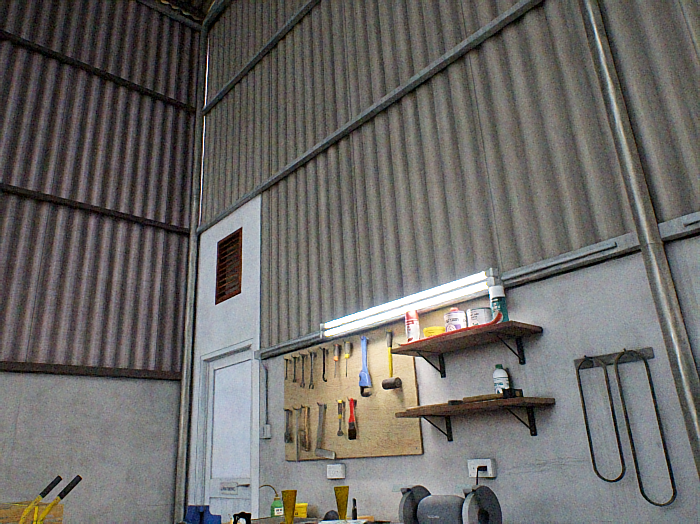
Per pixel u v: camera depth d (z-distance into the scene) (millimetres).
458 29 3057
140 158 4992
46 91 4576
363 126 3512
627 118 2123
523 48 2687
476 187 2734
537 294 2344
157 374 4452
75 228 4405
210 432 4346
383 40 3526
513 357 2373
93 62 4965
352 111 3639
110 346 4316
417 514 1855
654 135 2111
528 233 2454
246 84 5007
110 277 4500
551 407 2200
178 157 5270
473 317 2392
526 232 2457
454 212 2791
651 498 1870
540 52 2583
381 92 3471
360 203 3400
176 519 4196
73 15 4959
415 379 2748
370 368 3003
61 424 3923
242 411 4081
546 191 2427
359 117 3474
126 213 4733
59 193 4417
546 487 2153
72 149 4570
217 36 5762
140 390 4372
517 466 2262
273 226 4128
